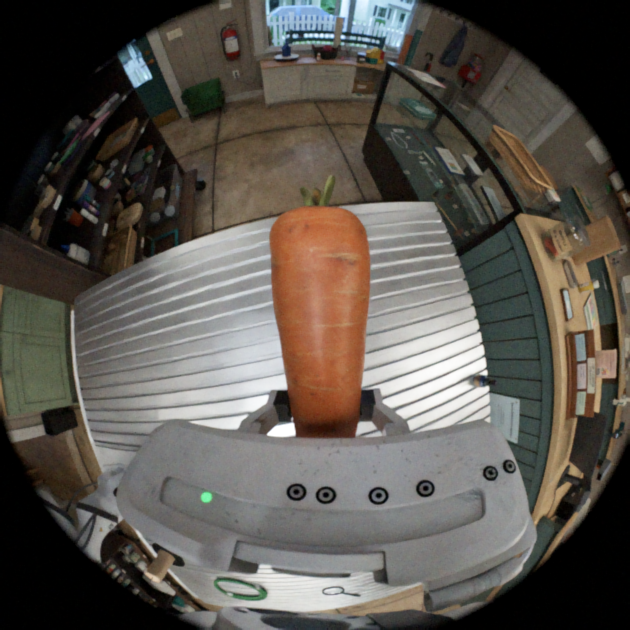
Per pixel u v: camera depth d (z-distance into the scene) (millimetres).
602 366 310
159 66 643
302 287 100
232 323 444
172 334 431
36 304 653
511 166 428
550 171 1013
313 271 98
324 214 96
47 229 205
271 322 462
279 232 102
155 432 86
